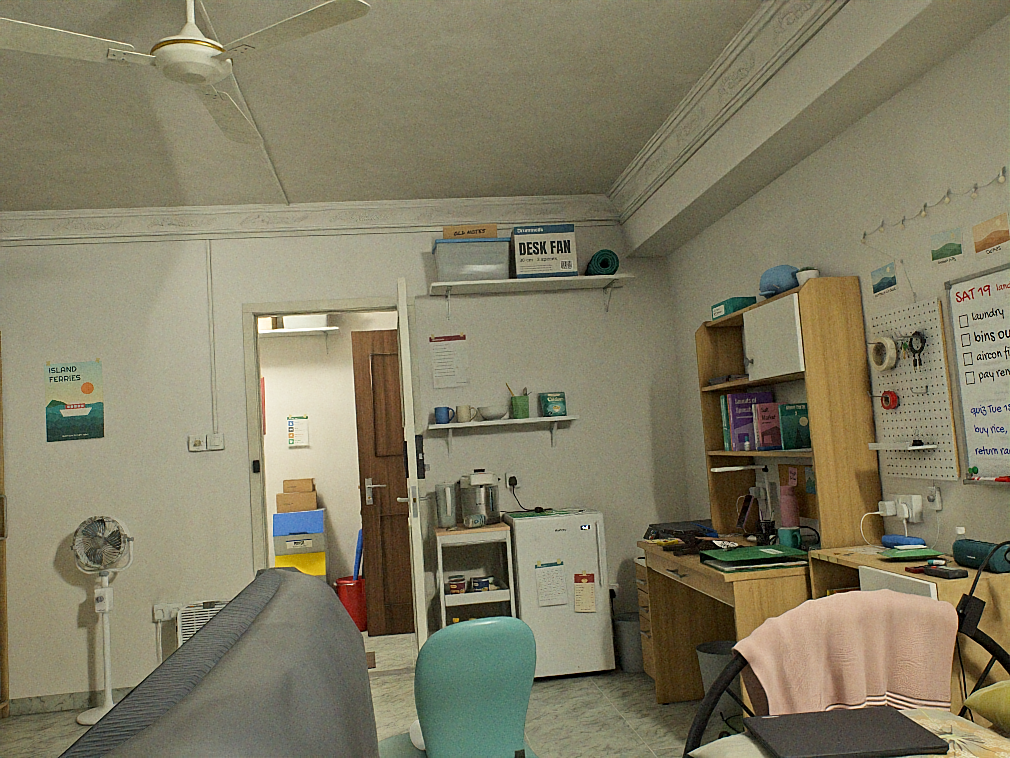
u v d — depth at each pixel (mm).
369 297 4728
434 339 4754
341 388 6064
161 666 211
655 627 3780
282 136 3628
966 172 2403
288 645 223
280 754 167
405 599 5582
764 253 3708
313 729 191
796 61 2808
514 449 4761
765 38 2905
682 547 3437
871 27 2377
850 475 2897
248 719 167
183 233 4609
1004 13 2203
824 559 2709
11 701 4303
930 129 2548
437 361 4745
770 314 3115
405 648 5157
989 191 2317
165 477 4502
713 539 3261
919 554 2462
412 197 4644
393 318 6157
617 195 4764
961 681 2132
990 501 2385
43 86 3003
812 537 3250
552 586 4229
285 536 5640
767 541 3455
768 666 1954
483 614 4659
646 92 3428
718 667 3545
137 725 159
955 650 2137
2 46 2165
